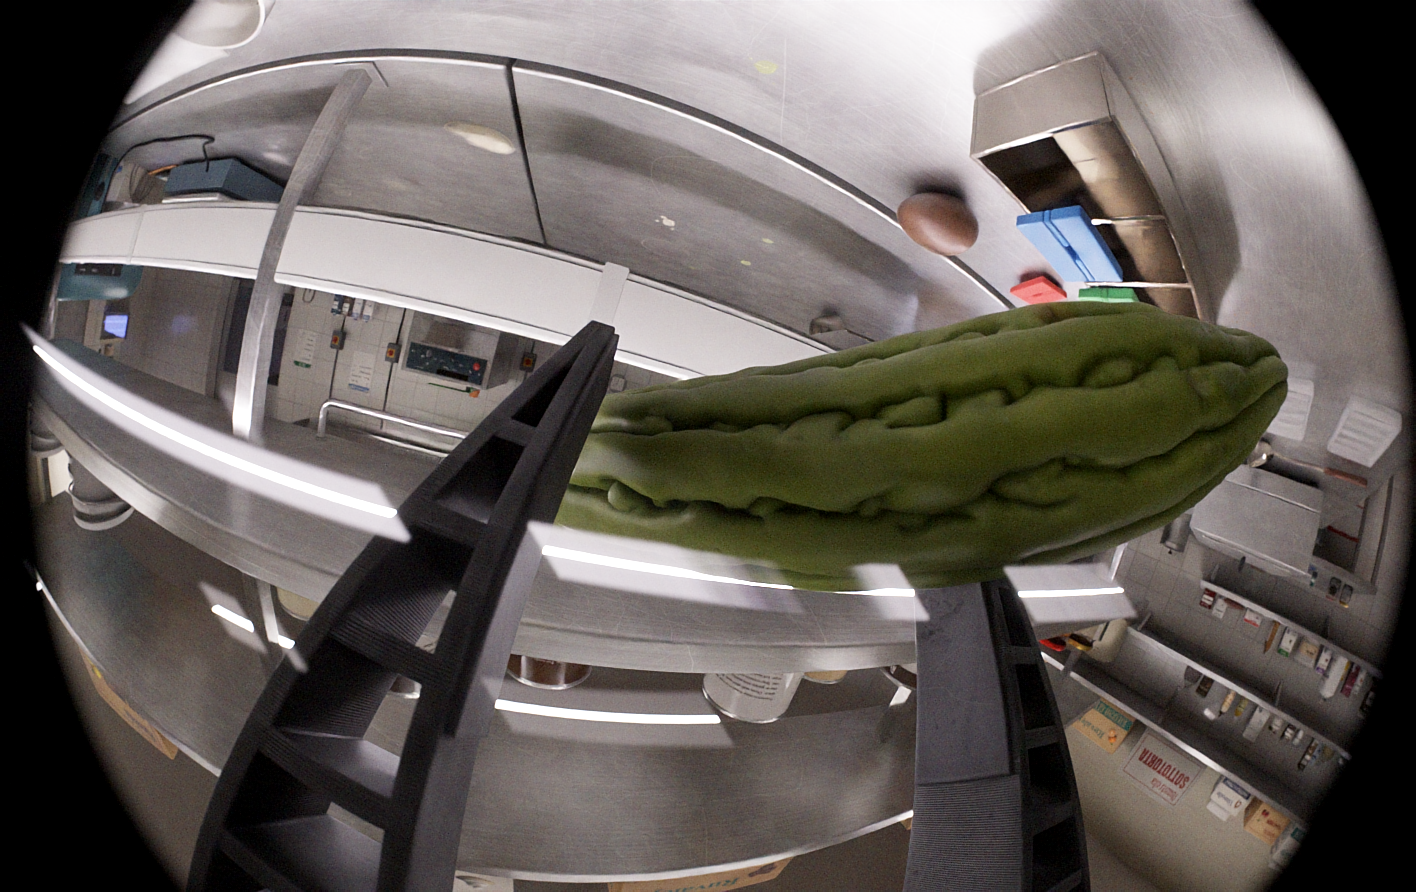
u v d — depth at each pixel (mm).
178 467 138
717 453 53
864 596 425
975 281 462
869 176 333
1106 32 70
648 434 64
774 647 285
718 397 57
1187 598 1515
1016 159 196
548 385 50
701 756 539
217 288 1652
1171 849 706
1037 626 447
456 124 345
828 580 54
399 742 351
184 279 1382
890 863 1477
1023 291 395
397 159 433
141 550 863
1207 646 1253
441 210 695
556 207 621
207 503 140
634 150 395
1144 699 1525
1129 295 163
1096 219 173
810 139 305
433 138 377
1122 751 1540
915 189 325
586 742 500
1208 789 738
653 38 208
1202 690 1137
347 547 202
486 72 248
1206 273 175
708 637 270
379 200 630
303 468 261
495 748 423
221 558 137
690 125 327
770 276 747
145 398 153
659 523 61
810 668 302
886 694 3285
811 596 390
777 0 154
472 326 2051
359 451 354
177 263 146
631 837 363
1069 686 936
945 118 215
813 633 314
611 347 59
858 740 645
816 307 858
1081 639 809
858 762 584
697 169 415
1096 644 1933
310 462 278
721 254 699
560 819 356
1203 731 1018
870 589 53
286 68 134
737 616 312
